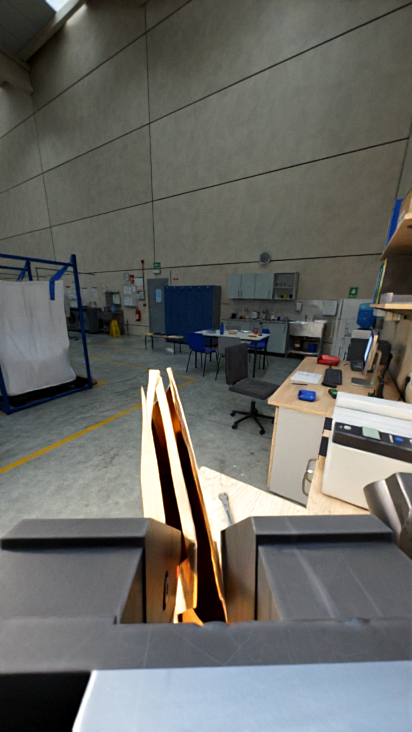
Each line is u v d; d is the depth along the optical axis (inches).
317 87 195.19
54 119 350.81
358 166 194.04
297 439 60.78
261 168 229.75
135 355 238.11
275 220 234.31
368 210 197.39
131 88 277.92
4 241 505.26
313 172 210.00
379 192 191.36
